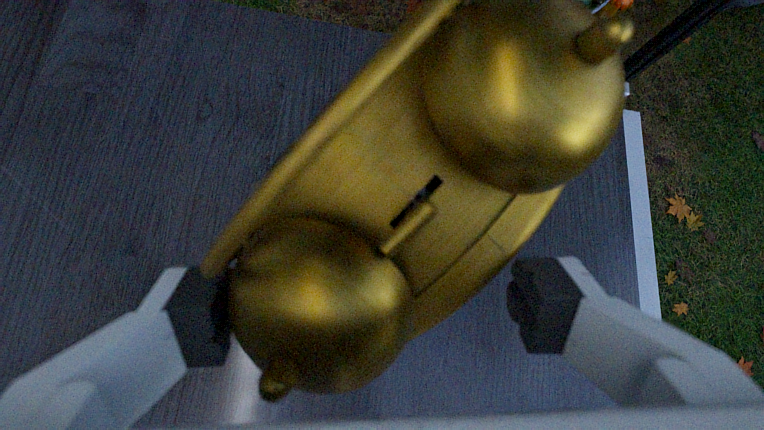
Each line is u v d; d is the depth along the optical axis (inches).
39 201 16.21
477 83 2.76
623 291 19.02
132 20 19.06
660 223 53.55
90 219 16.32
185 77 18.66
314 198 3.55
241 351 15.81
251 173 17.87
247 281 3.11
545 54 2.66
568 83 2.68
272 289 2.97
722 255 53.63
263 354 3.17
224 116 18.42
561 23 2.75
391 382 16.33
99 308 15.47
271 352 3.10
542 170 2.94
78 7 18.82
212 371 15.46
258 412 15.31
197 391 15.20
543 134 2.74
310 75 19.69
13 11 18.28
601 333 3.21
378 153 3.42
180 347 3.36
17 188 16.22
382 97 3.38
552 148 2.81
